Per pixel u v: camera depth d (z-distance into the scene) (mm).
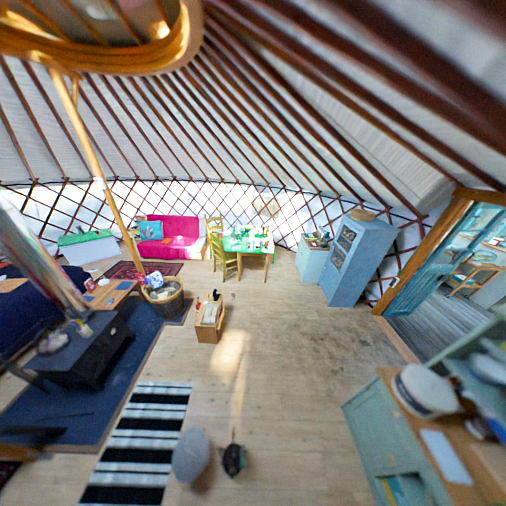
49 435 1355
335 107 1110
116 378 1712
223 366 1862
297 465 1284
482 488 730
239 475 1232
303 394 1673
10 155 2223
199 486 1184
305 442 1390
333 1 426
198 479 1209
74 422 1425
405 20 403
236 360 1923
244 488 1185
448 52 409
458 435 871
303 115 1264
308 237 3051
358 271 2256
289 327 2328
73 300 1485
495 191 1386
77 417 1452
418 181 1555
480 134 840
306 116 1252
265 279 3074
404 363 1976
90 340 1483
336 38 682
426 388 899
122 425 1425
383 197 2033
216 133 2227
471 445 834
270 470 1258
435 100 776
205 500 1137
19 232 1114
